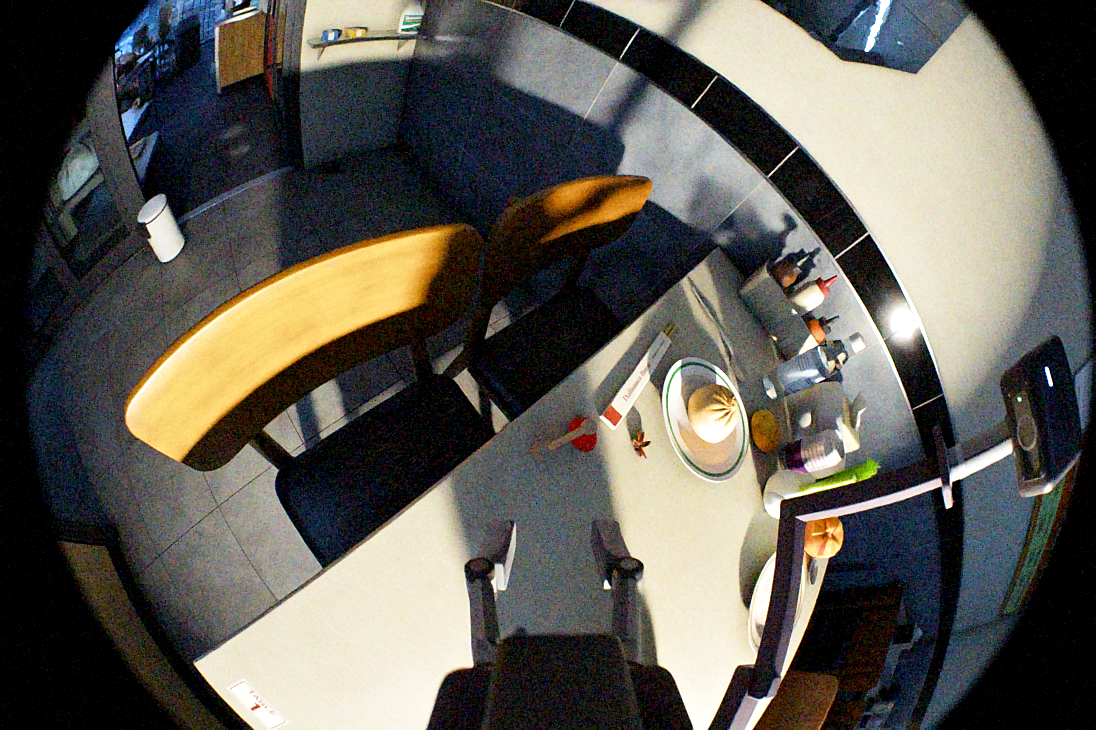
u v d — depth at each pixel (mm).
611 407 370
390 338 401
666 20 478
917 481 131
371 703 128
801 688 279
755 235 664
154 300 574
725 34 424
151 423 123
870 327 540
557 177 968
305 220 1056
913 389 487
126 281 477
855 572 780
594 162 853
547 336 740
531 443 318
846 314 578
